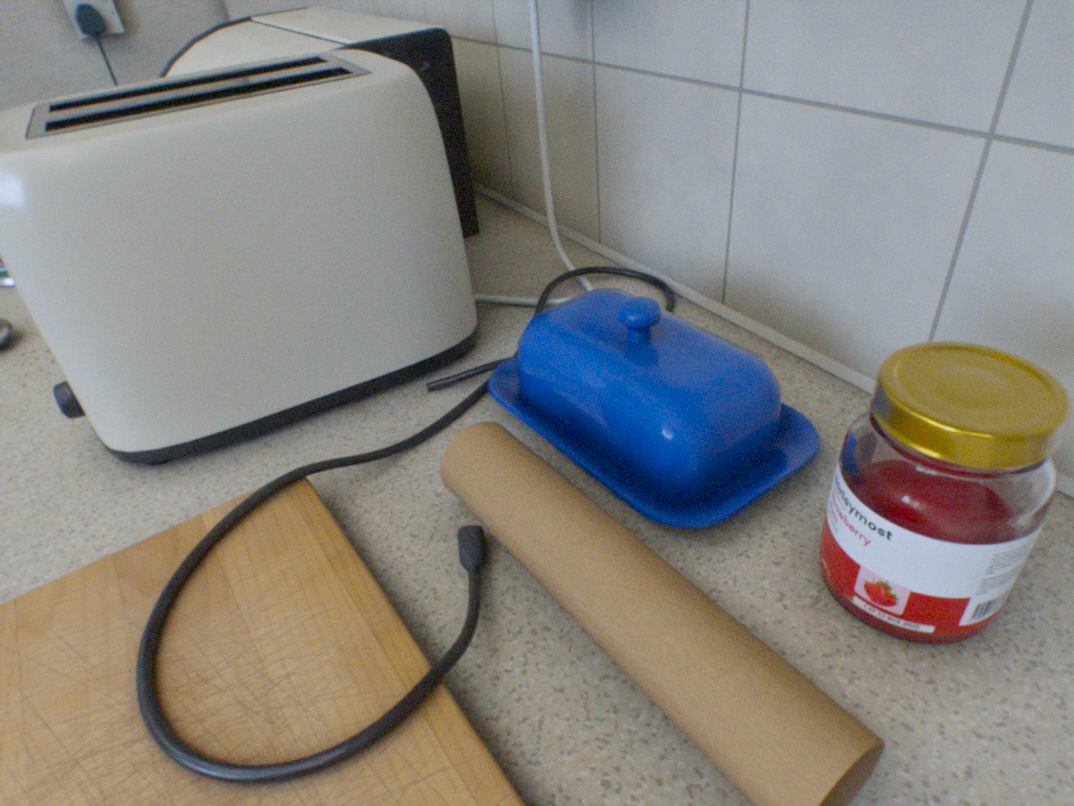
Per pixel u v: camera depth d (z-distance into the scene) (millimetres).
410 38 554
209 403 404
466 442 346
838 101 365
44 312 356
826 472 364
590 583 273
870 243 381
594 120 551
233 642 287
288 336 407
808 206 407
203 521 348
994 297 334
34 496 408
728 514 326
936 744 248
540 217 681
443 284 446
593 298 414
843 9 344
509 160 695
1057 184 294
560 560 286
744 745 219
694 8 423
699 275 513
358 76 390
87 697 272
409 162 397
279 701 263
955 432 225
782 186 417
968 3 296
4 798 242
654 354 359
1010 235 317
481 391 446
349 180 382
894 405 240
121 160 330
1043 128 290
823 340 436
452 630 306
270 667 276
